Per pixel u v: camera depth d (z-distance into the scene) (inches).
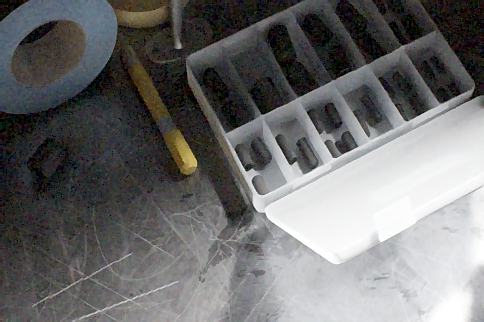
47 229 39.71
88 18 39.73
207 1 44.78
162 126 41.14
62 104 42.39
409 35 43.32
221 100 42.10
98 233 39.60
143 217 39.89
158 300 38.26
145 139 41.54
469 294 38.19
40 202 40.27
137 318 37.94
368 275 38.61
